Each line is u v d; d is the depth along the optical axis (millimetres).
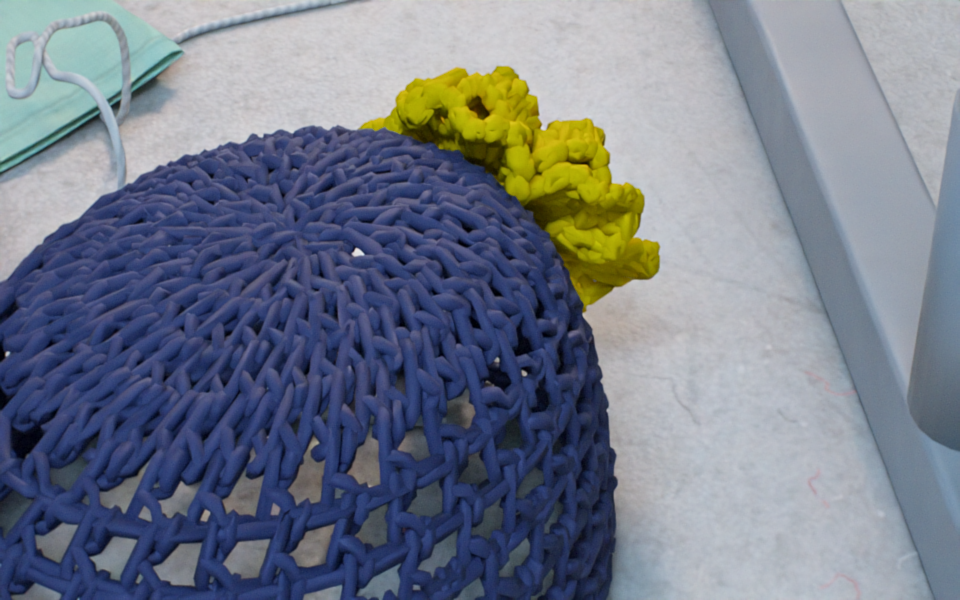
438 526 452
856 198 593
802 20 656
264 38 701
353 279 466
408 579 449
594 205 527
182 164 509
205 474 438
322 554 538
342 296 463
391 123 529
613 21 710
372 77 686
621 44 701
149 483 437
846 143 611
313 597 528
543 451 474
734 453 566
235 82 683
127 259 473
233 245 473
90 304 466
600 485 503
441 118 523
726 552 540
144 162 653
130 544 540
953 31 709
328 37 702
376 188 491
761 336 599
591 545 500
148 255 473
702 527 546
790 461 564
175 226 482
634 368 589
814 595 530
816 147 610
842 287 585
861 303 568
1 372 461
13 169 650
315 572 439
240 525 436
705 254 624
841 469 562
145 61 674
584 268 554
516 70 690
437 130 523
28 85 593
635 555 539
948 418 518
